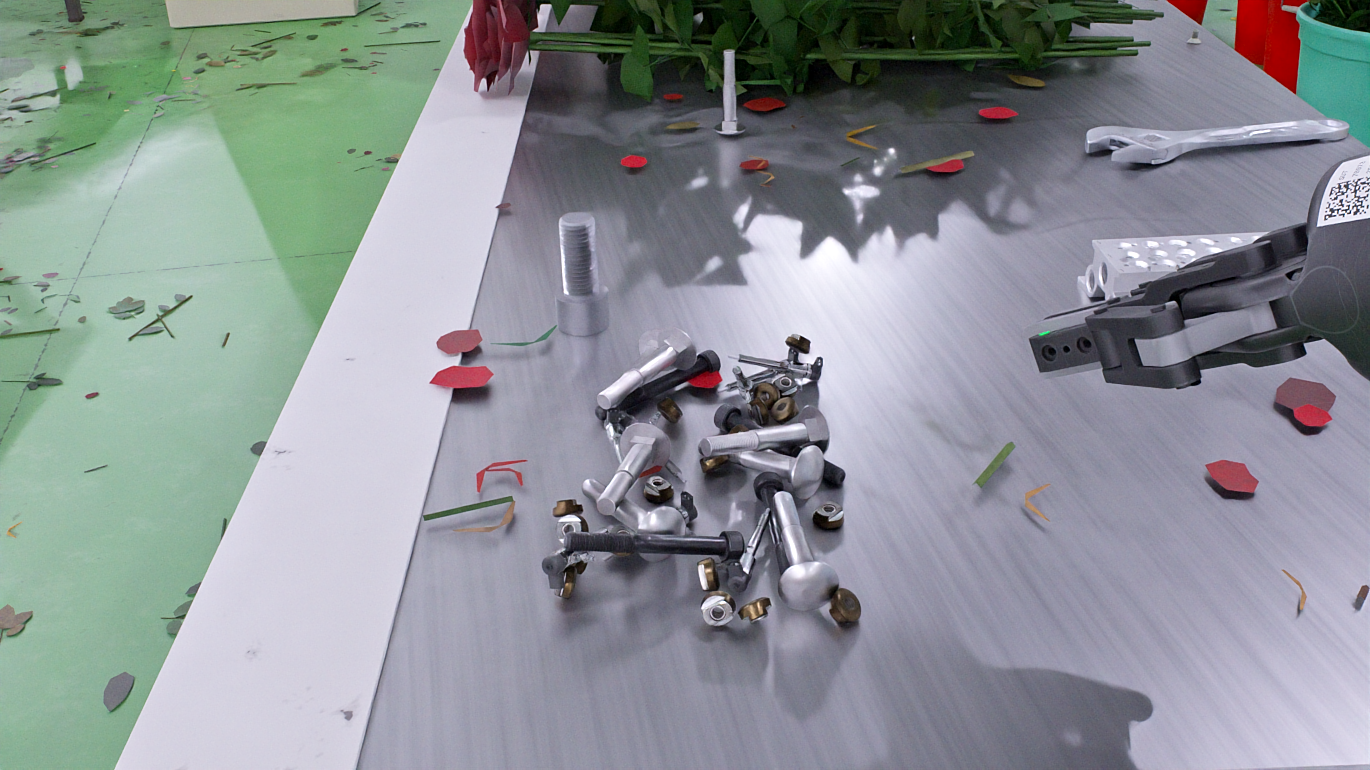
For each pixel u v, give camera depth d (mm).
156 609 1916
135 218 3206
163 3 5077
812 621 541
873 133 1052
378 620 544
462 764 477
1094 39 1228
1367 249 397
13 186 3411
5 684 1785
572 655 526
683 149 1029
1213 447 647
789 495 590
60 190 3379
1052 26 1199
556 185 969
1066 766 470
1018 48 1164
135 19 4874
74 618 1902
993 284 810
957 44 1201
